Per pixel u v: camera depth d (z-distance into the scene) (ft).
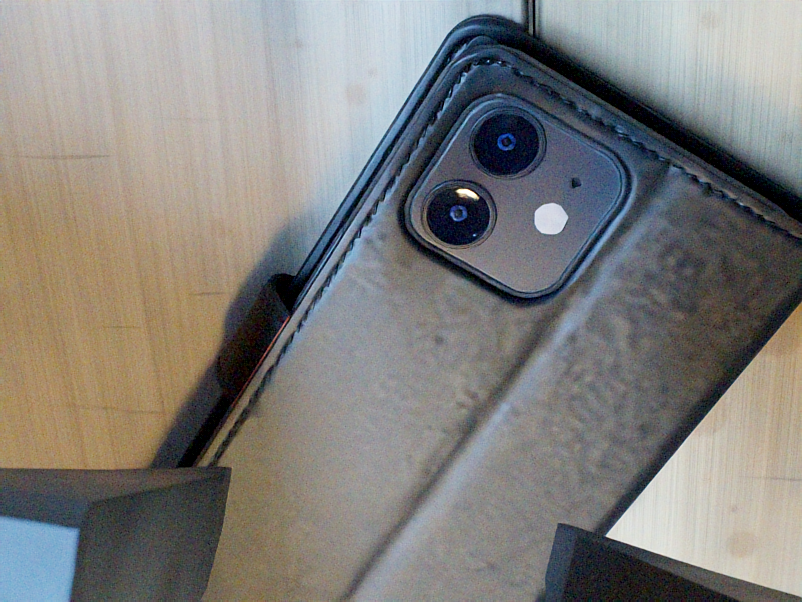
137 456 0.946
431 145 0.754
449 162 0.762
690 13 0.774
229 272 0.874
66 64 0.818
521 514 0.862
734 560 0.947
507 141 0.756
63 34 0.809
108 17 0.802
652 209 0.765
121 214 0.861
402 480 0.856
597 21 0.780
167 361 0.909
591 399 0.821
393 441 0.843
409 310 0.801
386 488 0.859
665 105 0.800
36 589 0.415
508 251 0.785
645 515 0.935
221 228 0.860
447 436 0.840
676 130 0.793
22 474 0.473
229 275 0.875
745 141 0.806
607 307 0.793
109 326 0.900
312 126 0.823
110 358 0.911
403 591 0.895
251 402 0.836
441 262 0.787
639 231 0.771
